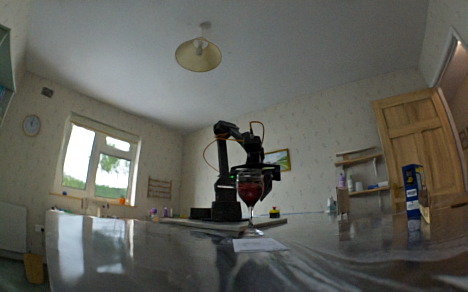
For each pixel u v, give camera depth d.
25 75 1.347
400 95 1.566
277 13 1.303
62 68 1.577
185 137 3.787
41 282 0.816
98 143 2.420
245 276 0.139
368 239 0.213
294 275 0.133
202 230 0.498
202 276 0.137
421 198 0.234
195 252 0.228
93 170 2.281
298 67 1.946
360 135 1.908
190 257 0.199
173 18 1.320
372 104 1.763
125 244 0.220
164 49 1.658
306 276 0.126
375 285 0.080
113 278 0.100
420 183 0.343
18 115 1.289
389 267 0.099
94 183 2.255
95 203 1.799
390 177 1.490
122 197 2.512
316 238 0.299
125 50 1.582
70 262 0.100
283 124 2.562
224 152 0.882
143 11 1.196
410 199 0.333
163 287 0.105
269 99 2.600
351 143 1.955
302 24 1.388
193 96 2.505
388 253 0.131
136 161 2.880
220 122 0.868
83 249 0.146
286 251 0.226
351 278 0.103
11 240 0.900
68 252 0.121
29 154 1.406
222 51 1.745
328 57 1.747
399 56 1.502
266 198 2.420
